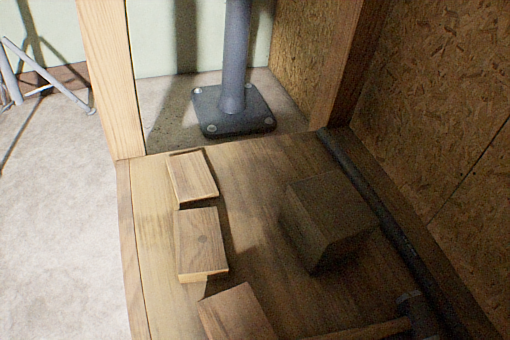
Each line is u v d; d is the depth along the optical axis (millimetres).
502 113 485
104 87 583
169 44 1335
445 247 670
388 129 825
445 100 616
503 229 511
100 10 473
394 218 674
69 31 1121
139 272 532
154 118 1201
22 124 1112
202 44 1389
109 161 1014
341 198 547
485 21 477
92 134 1104
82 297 675
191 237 555
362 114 927
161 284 521
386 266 583
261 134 1187
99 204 884
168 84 1389
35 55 1129
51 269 712
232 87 1148
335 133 878
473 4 490
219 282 536
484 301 561
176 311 489
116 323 645
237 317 434
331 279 557
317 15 1050
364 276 565
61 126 1122
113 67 560
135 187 672
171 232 601
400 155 795
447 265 588
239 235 612
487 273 553
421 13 621
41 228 794
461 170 604
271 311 505
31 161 974
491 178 530
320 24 1046
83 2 452
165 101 1290
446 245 667
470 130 565
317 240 504
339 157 768
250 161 764
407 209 696
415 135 729
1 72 875
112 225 838
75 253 758
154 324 467
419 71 673
